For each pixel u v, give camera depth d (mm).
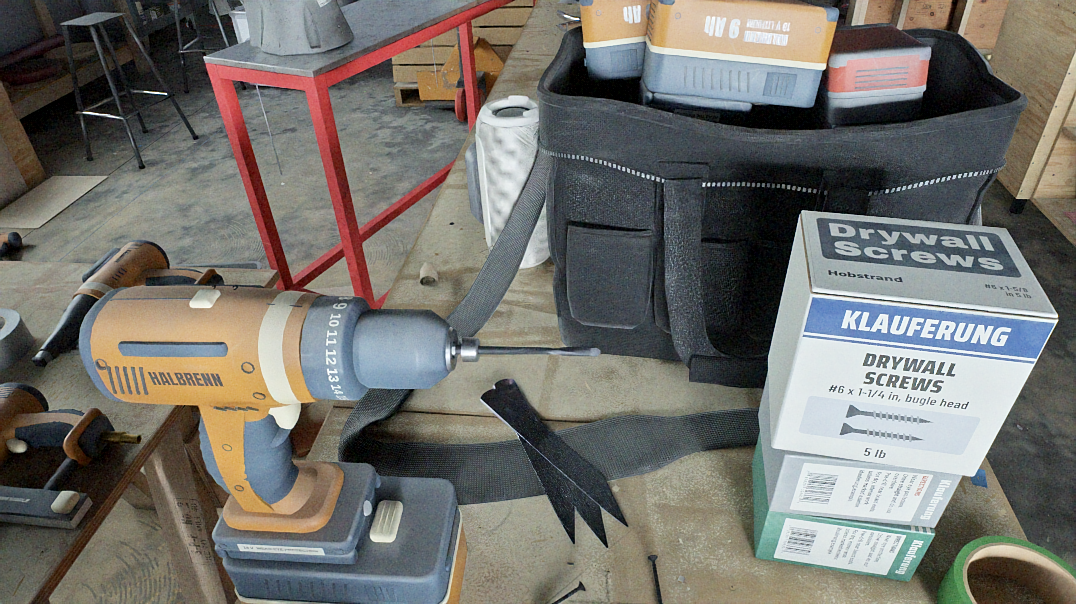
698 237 557
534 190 721
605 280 615
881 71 537
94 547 1633
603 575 502
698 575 499
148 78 4728
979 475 559
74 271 1239
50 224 3010
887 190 520
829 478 441
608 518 542
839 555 484
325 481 441
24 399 884
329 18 1682
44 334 1086
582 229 593
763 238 574
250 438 385
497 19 3751
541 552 520
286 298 348
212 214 3015
